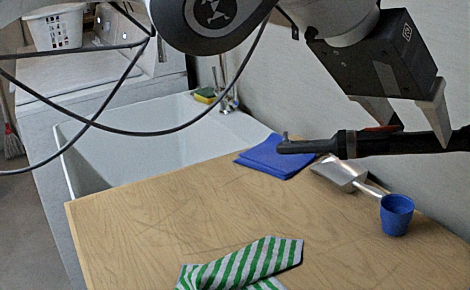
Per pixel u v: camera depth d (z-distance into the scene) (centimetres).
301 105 111.4
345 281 64.7
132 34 187.0
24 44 311.3
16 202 263.9
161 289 66.2
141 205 88.3
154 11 31.8
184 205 87.3
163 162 168.2
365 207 81.8
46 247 220.6
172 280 67.9
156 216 84.5
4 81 323.3
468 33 60.8
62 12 208.3
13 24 310.4
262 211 83.6
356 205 82.7
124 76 37.5
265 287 64.9
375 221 77.6
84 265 72.0
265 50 120.3
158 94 164.4
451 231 74.6
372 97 49.4
